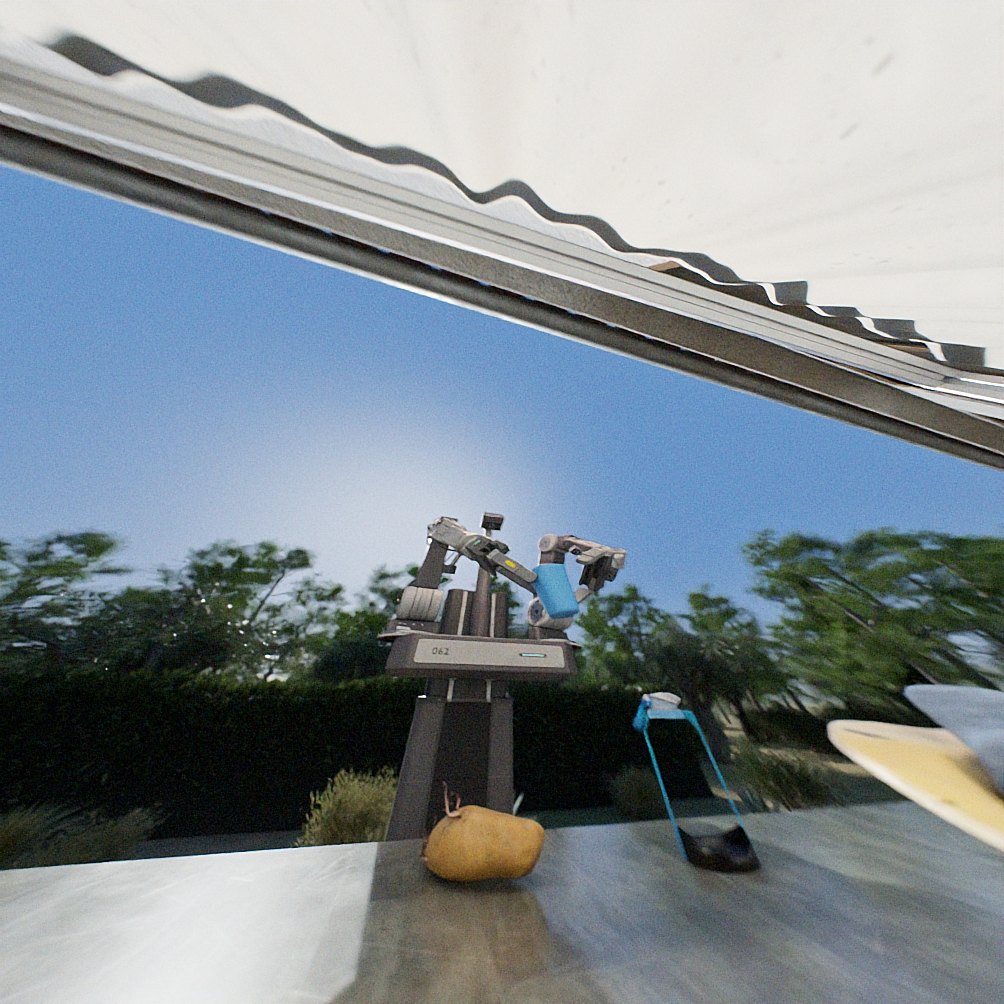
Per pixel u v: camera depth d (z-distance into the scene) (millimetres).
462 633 806
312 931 190
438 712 641
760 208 193
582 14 122
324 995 149
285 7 149
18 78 270
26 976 157
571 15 125
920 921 204
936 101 99
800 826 362
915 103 103
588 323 1168
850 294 334
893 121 110
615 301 1043
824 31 102
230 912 206
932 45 91
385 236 902
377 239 908
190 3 172
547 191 285
